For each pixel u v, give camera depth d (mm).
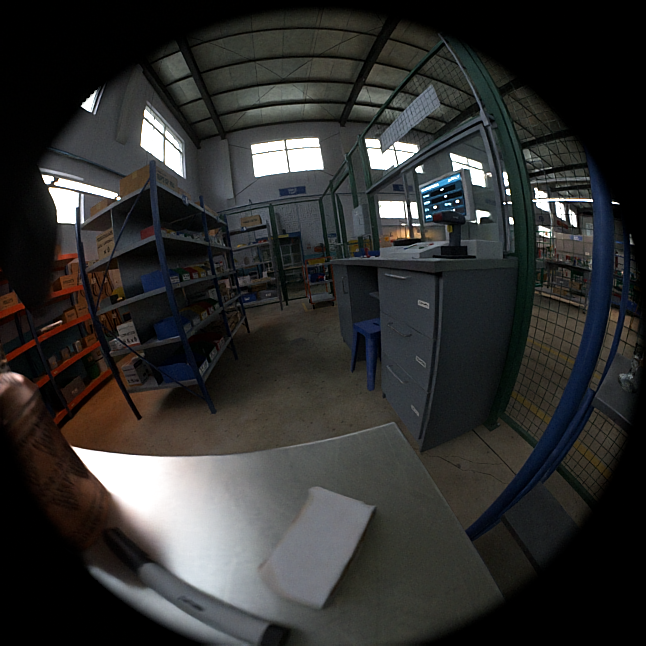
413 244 1009
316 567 57
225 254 3940
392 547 74
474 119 472
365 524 74
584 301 1984
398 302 948
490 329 739
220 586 54
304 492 119
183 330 1263
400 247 1023
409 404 992
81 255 907
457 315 684
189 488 120
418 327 815
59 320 1481
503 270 654
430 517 85
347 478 126
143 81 1657
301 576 53
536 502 206
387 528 86
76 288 1660
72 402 1396
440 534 73
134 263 1225
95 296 2445
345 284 1815
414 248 865
